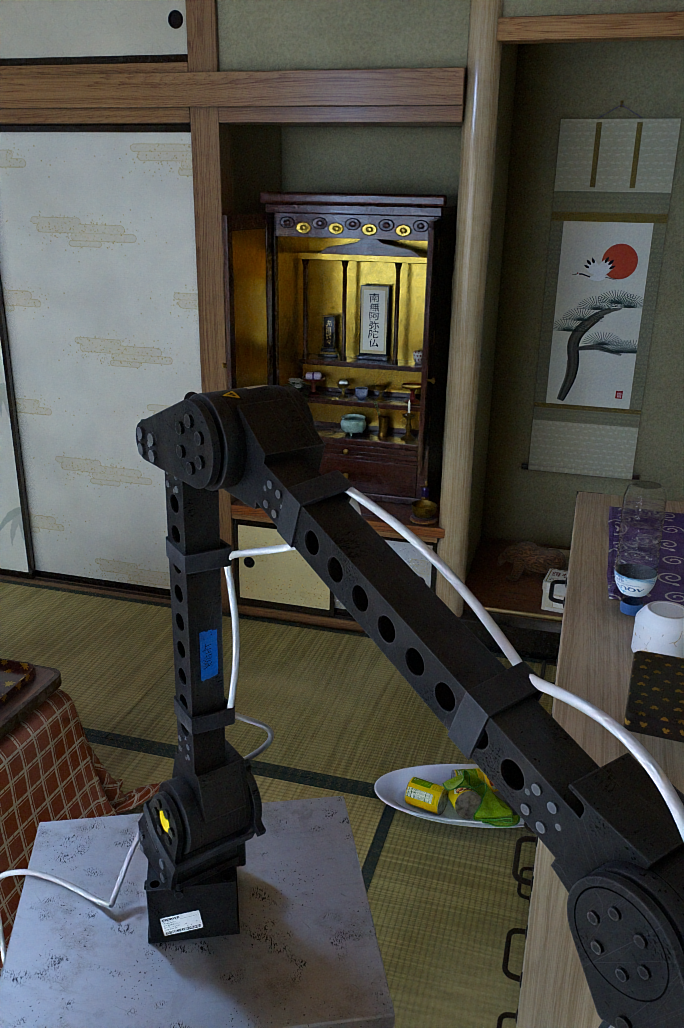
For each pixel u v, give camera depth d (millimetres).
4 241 3379
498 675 454
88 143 3156
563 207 3498
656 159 3350
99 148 3151
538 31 2613
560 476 3872
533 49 3349
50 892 921
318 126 3532
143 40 2981
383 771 2633
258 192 3417
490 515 4022
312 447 591
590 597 1413
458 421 3062
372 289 3597
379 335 3653
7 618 3517
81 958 843
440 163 3452
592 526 1714
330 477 565
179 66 2919
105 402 3493
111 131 3116
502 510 3998
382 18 2721
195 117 2961
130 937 867
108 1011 789
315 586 3460
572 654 1238
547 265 3588
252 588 3544
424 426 3007
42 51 3090
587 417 3748
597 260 3529
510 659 467
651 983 360
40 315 3443
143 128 3081
